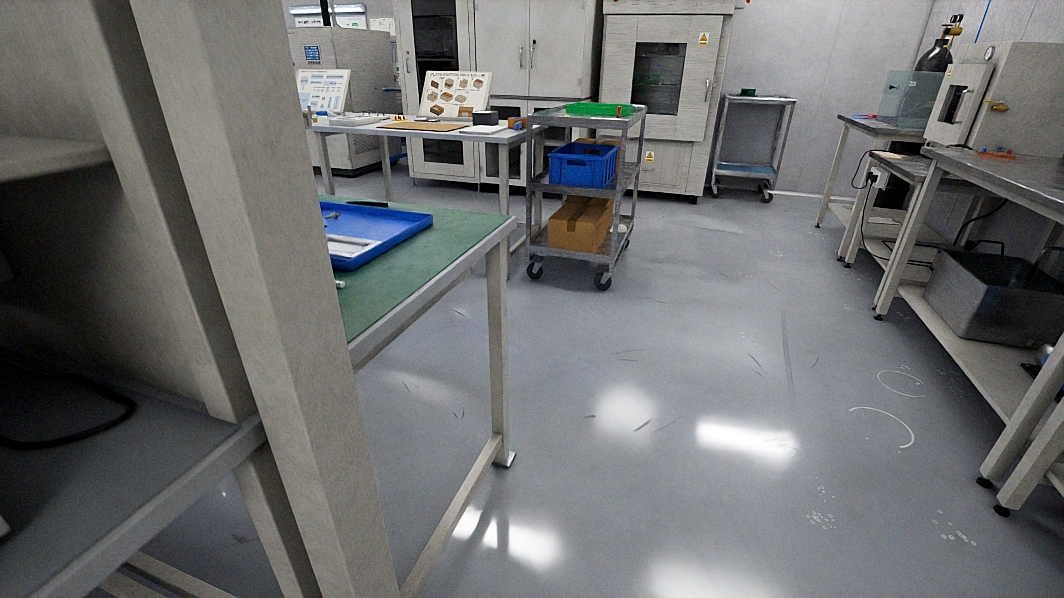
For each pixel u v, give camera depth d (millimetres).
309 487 503
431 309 2379
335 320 475
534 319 2305
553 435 1594
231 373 469
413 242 972
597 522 1293
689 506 1344
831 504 1352
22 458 433
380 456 1495
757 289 2655
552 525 1283
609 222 3028
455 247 950
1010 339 1761
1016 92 1986
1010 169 1603
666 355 2041
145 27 312
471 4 3719
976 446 1564
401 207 1199
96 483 410
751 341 2154
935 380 1901
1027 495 1262
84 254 468
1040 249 2094
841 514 1321
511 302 2462
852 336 2207
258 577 1132
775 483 1421
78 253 471
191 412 498
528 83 3843
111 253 452
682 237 3425
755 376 1912
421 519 1291
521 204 4130
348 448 529
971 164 1666
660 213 3960
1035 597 1102
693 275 2815
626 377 1894
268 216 377
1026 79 1956
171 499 408
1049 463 1206
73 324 538
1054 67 1909
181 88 324
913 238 2145
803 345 2130
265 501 540
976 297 1750
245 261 380
